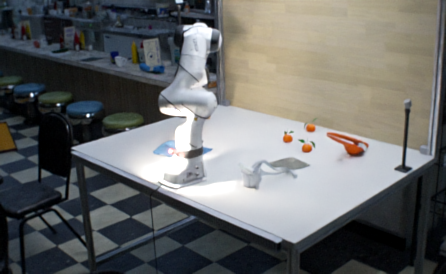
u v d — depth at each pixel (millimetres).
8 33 12180
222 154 2710
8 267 2549
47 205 3333
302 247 1939
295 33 3036
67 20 9240
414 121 2646
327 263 3399
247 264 3426
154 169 2551
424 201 2669
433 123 2543
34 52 6733
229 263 3444
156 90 5247
